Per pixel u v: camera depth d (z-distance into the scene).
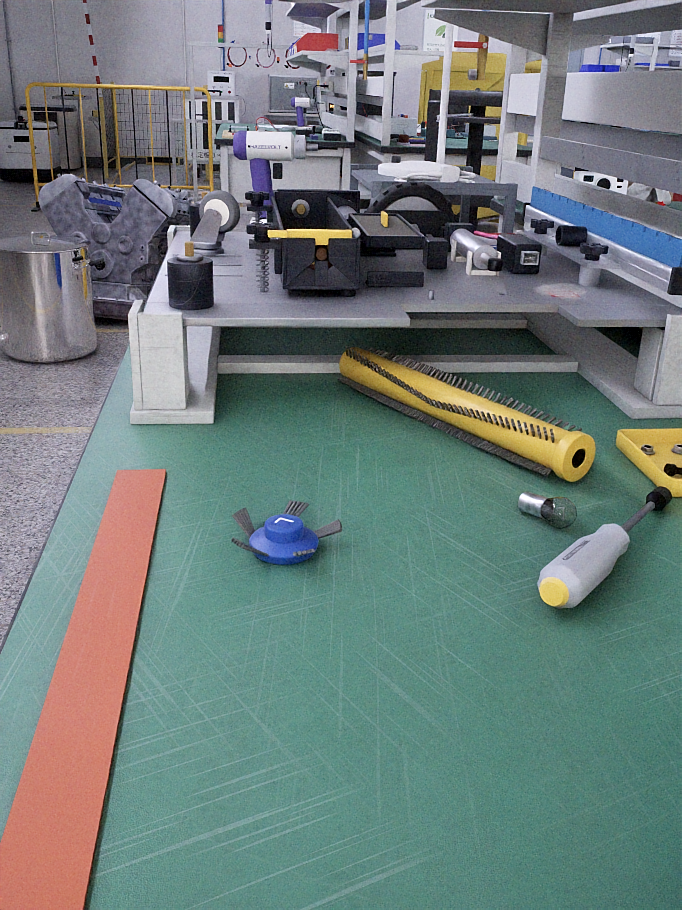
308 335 1.102
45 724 0.425
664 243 0.859
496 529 0.633
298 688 0.461
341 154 4.798
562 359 0.995
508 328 1.164
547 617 0.530
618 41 6.945
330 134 4.774
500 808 0.388
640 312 0.858
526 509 0.650
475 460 0.749
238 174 4.822
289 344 1.062
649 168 1.245
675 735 0.436
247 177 4.834
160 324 0.774
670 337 0.832
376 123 4.377
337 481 0.701
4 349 3.582
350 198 1.176
